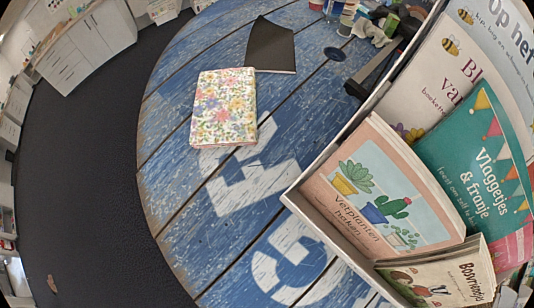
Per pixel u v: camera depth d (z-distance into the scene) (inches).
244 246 12.88
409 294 9.13
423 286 7.53
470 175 4.77
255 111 15.81
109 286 32.43
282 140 15.68
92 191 42.35
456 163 5.27
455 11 2.92
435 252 6.70
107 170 44.86
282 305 11.22
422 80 5.40
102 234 38.12
